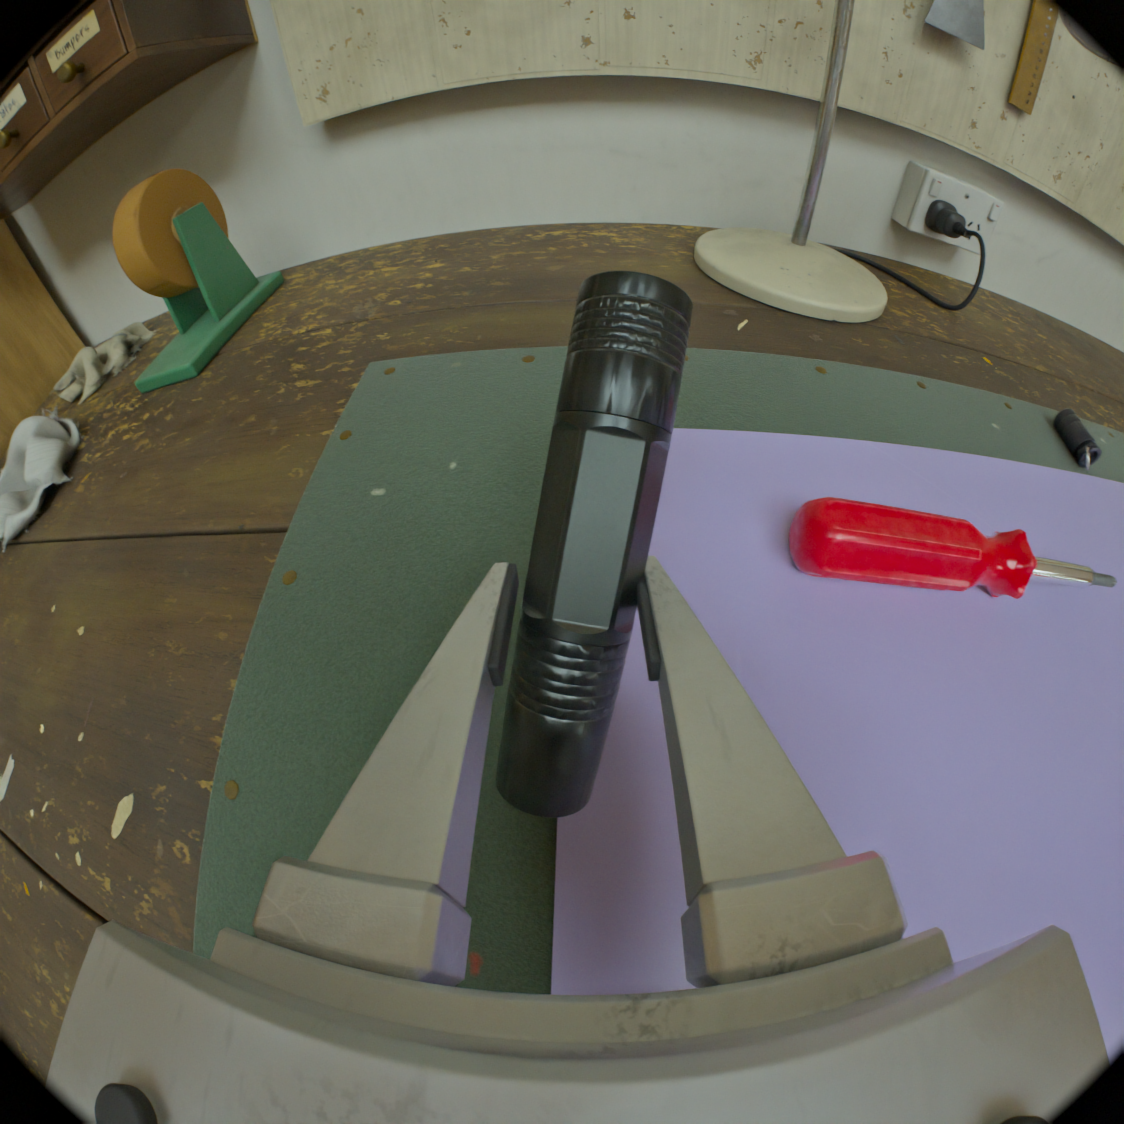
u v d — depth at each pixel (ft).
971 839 0.313
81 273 1.092
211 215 0.825
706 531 0.539
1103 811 0.276
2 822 0.313
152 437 0.788
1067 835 0.278
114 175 0.799
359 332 0.902
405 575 0.531
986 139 0.653
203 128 0.796
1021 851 0.288
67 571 0.591
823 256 0.894
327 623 0.500
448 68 0.760
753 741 0.189
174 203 0.702
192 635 0.510
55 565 0.604
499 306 0.907
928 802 0.345
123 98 0.461
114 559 0.596
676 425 0.648
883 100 0.689
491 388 0.717
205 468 0.697
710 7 0.580
